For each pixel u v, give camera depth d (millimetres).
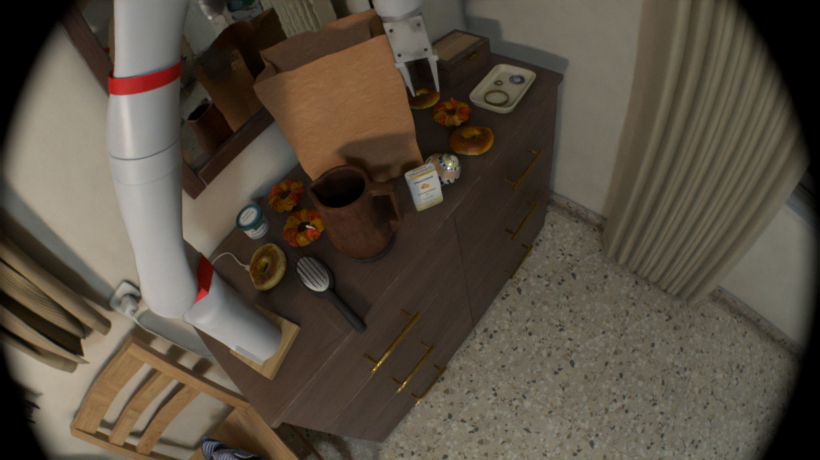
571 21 947
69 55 380
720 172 800
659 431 1096
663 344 1273
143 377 838
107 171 570
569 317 1452
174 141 325
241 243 876
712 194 886
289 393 655
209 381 935
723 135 718
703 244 1028
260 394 664
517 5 1032
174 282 421
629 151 1102
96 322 587
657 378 1211
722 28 498
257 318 631
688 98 733
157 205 343
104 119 515
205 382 903
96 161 538
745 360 1087
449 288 1022
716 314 1248
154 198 334
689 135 812
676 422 1087
